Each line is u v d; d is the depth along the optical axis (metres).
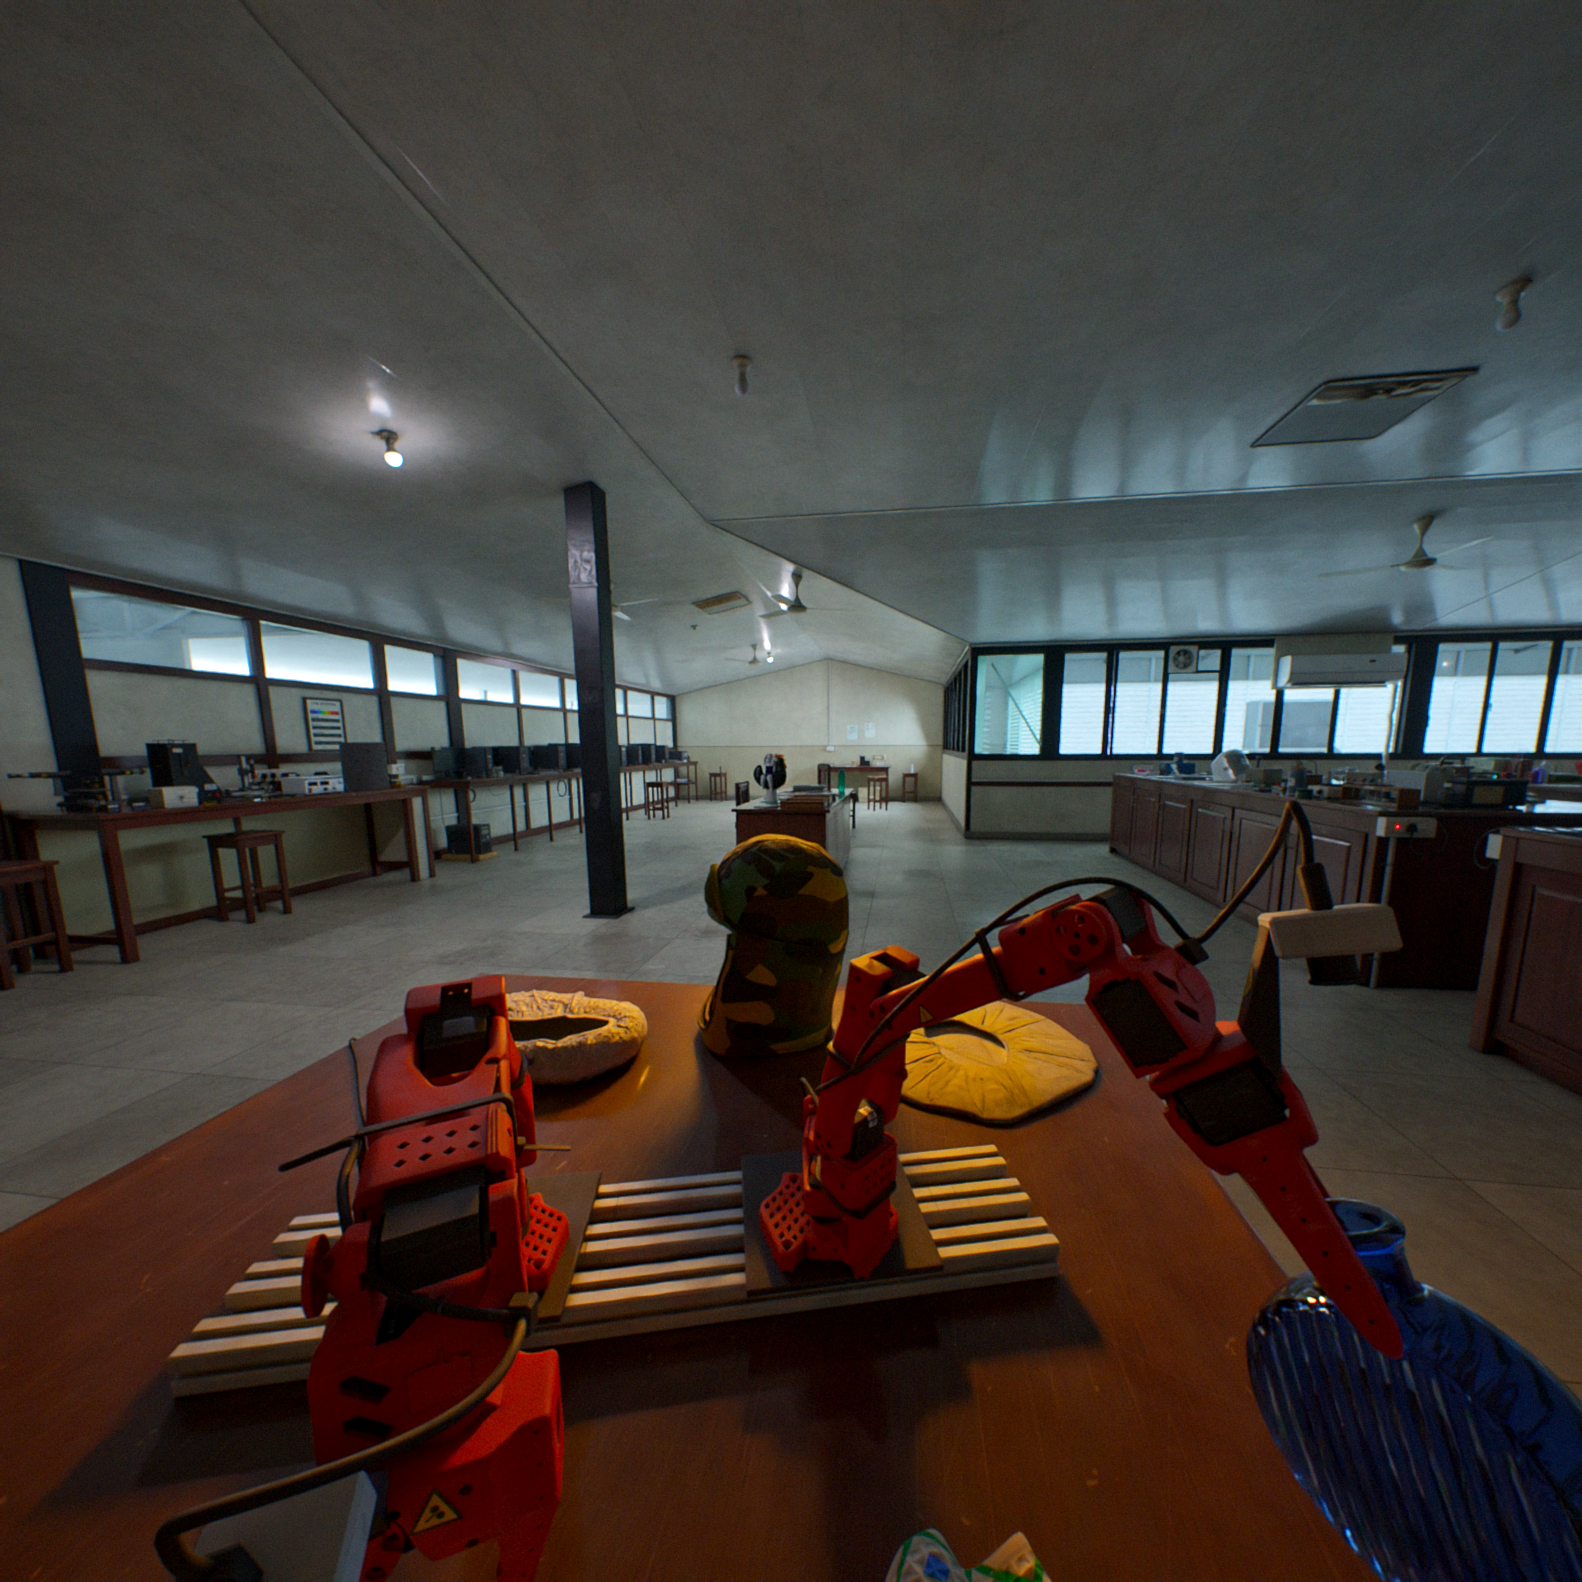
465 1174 0.234
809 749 13.229
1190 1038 0.246
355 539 4.079
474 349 2.698
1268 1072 0.243
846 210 2.070
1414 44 1.586
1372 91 1.700
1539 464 4.010
